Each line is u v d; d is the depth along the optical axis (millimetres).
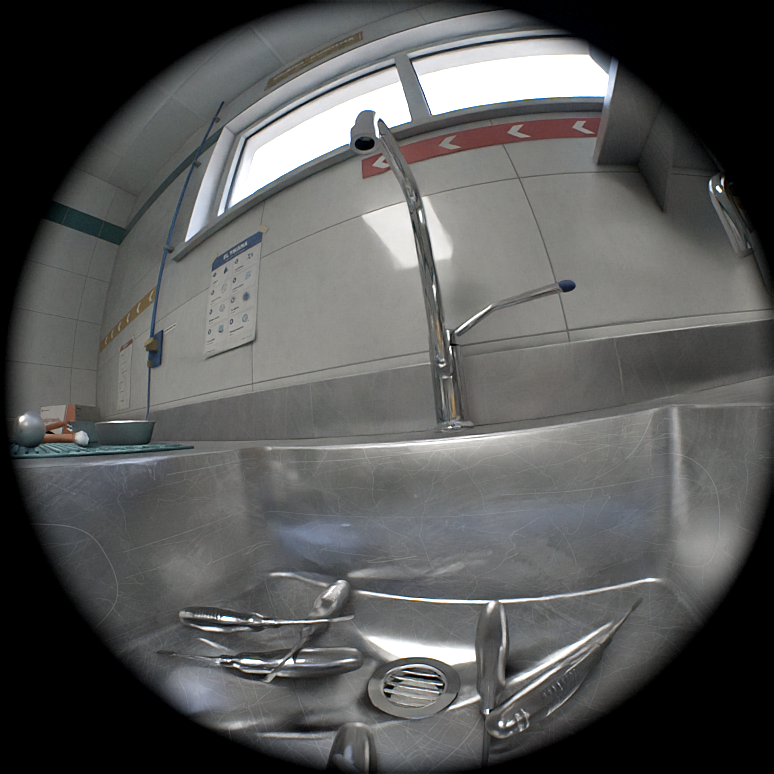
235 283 641
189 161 960
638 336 331
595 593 205
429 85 646
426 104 601
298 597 284
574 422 242
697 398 198
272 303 587
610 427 225
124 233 1272
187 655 137
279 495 349
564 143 384
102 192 1040
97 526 147
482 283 436
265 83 829
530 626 191
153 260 912
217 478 300
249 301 613
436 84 637
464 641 192
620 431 221
